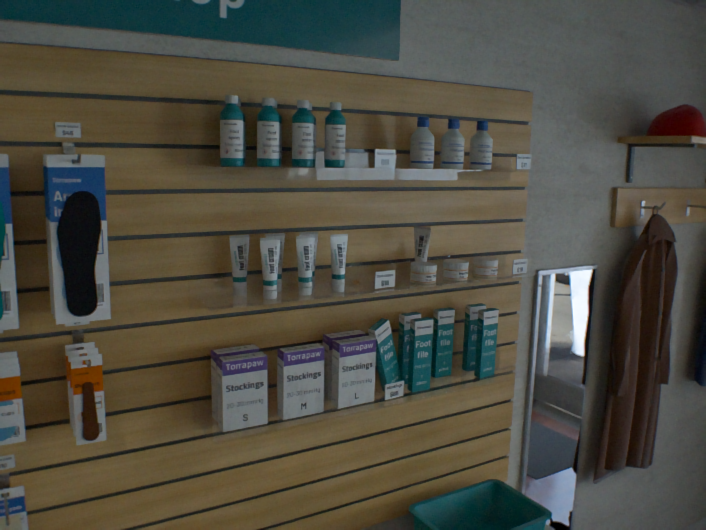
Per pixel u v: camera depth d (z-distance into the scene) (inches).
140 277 55.37
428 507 73.33
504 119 74.22
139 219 54.57
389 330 65.52
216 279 59.03
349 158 64.32
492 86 73.53
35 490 53.37
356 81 63.38
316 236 61.75
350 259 66.23
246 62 57.85
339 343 61.59
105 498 56.68
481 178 73.75
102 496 57.04
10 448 51.83
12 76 47.84
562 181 82.00
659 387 96.27
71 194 47.19
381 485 73.13
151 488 58.80
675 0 87.43
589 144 83.64
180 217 56.39
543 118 78.54
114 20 51.21
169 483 59.75
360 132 64.52
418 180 69.16
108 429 55.90
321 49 61.14
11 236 45.66
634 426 92.93
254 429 63.48
